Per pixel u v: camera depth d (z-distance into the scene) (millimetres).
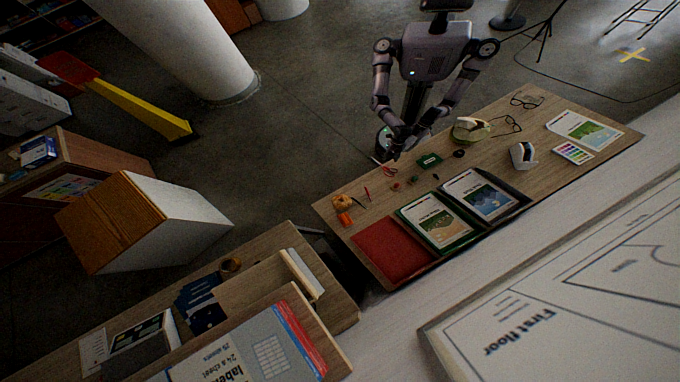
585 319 297
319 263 1064
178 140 2688
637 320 258
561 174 1076
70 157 1751
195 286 1099
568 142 1122
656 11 2260
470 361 340
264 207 2212
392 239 1072
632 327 253
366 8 3361
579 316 307
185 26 1994
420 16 3075
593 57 2334
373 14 3269
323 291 971
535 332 324
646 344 229
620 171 821
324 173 2265
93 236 1479
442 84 2507
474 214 1033
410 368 419
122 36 4261
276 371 493
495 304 446
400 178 1202
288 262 869
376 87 1097
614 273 347
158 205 1537
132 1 1703
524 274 493
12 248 2149
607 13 2557
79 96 3613
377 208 1152
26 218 1942
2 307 2211
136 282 2094
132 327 1047
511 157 1138
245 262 1125
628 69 2208
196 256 2095
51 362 1071
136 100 2158
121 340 1014
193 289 1094
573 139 1139
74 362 1054
